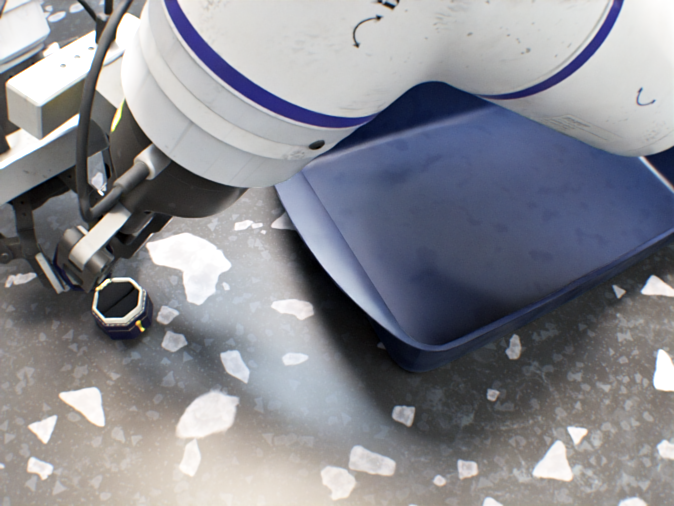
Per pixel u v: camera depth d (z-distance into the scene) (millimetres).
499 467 341
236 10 141
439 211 481
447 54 154
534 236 465
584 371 386
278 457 347
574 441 350
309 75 152
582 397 372
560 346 400
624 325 411
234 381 381
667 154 507
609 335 405
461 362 393
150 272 439
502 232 467
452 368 390
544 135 554
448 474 339
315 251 366
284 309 420
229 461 344
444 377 385
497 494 329
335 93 160
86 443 345
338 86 157
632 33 162
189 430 356
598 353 395
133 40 192
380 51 144
